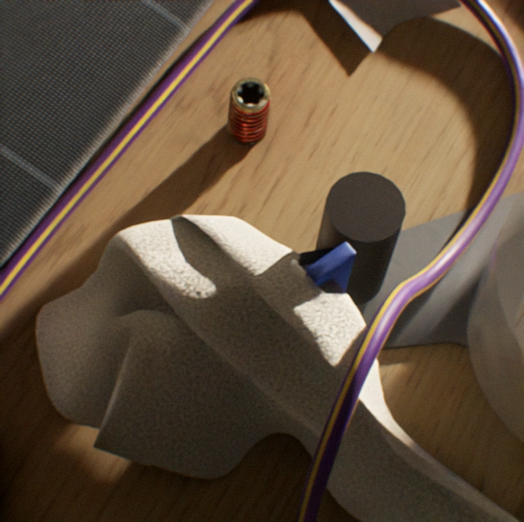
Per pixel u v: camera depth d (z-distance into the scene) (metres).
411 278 0.507
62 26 0.580
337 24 0.605
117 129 0.575
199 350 0.502
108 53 0.580
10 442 0.514
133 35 0.585
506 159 0.573
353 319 0.484
